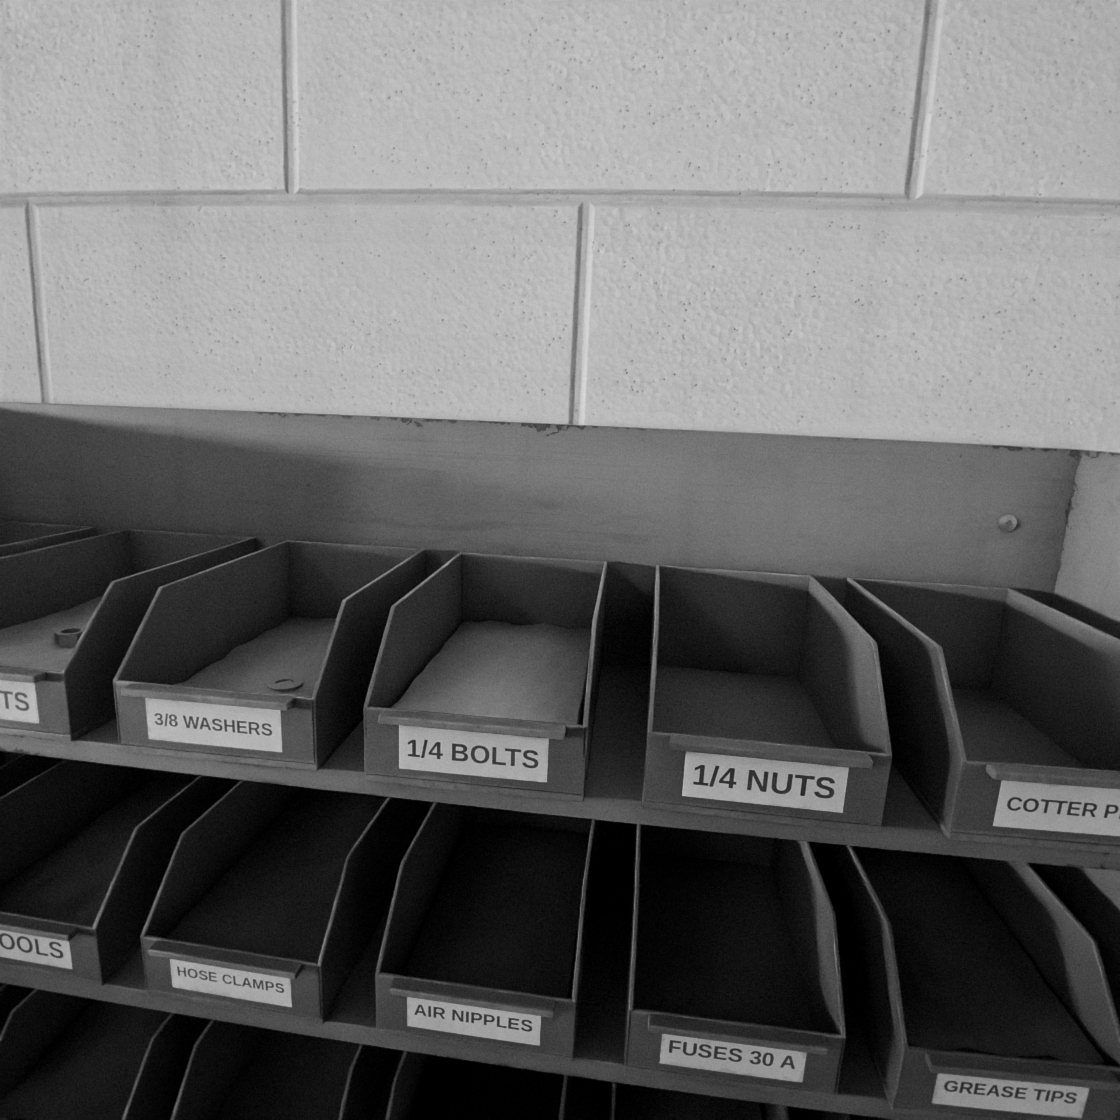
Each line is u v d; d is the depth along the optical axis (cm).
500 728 31.6
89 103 48.8
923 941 41.0
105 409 52.7
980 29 41.4
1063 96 41.5
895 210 43.9
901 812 32.9
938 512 46.7
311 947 39.2
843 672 37.9
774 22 42.7
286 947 39.1
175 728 34.8
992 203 43.1
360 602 38.9
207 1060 45.4
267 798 50.6
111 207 50.1
